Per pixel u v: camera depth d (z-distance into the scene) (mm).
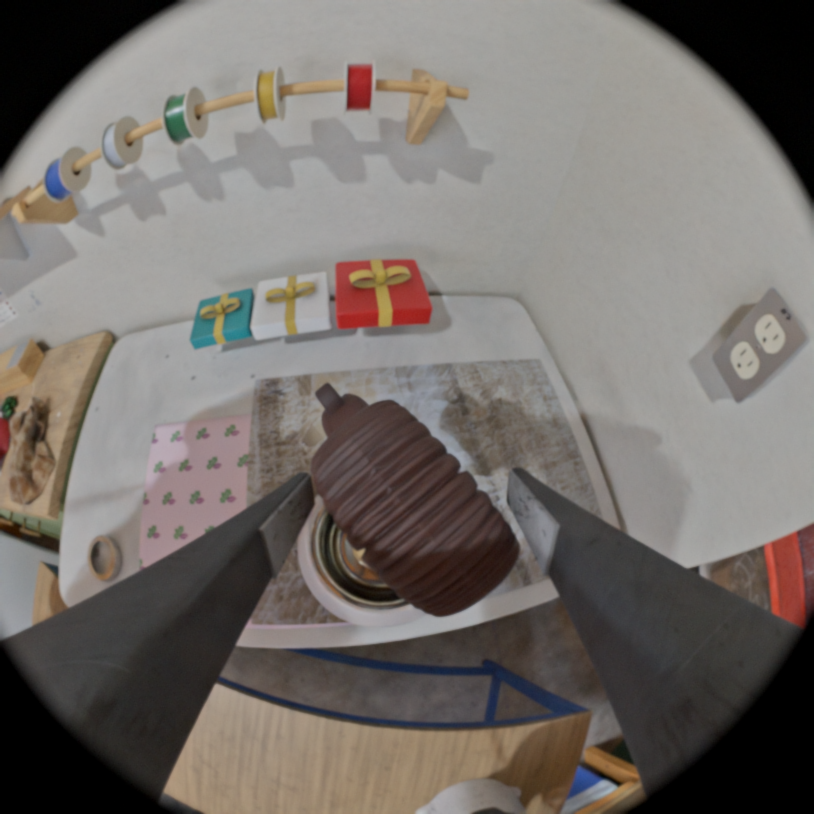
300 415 435
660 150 201
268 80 172
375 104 291
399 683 770
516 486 86
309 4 133
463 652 837
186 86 189
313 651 713
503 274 600
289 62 210
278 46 184
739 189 123
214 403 438
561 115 298
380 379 478
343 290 441
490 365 511
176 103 156
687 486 271
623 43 129
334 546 329
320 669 775
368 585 310
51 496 293
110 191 270
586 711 313
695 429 261
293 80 237
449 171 399
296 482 89
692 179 179
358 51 214
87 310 435
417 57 230
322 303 443
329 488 81
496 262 571
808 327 94
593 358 448
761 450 165
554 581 57
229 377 465
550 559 60
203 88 203
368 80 192
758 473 167
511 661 815
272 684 720
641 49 113
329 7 144
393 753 284
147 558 303
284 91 197
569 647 830
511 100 287
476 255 553
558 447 438
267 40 170
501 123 324
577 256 438
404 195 431
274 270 513
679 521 279
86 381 424
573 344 496
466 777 252
